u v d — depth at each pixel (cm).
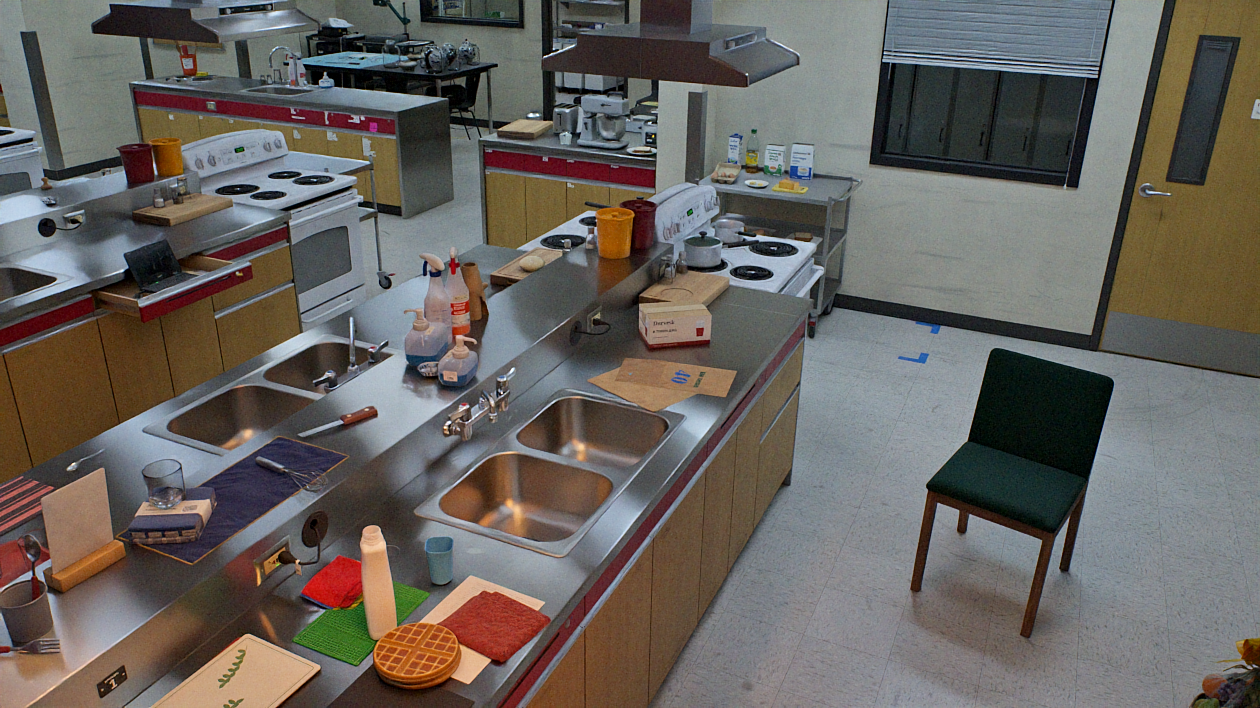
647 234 413.6
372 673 199.0
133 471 270.1
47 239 455.5
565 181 675.7
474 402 292.2
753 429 359.8
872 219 618.2
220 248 474.3
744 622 354.4
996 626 354.4
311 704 191.3
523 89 1148.4
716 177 596.9
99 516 204.2
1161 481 450.3
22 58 881.5
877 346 590.2
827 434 486.9
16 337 385.8
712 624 353.1
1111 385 353.2
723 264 445.4
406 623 214.1
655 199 451.5
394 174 809.8
